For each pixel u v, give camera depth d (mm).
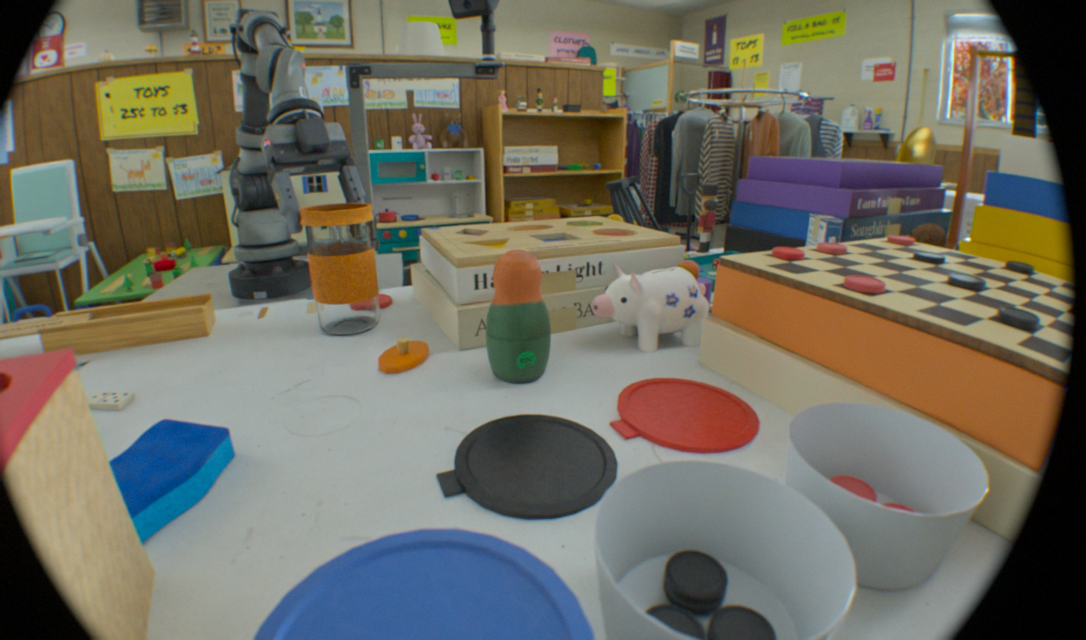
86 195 2262
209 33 4295
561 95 3199
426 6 5052
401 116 2830
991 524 243
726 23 5693
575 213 3184
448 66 991
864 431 294
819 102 4427
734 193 3153
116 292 1711
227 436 333
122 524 210
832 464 303
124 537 208
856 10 4190
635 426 374
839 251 469
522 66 3038
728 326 457
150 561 243
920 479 268
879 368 323
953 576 219
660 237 614
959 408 270
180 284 1064
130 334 534
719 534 248
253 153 898
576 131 3308
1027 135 824
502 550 188
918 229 664
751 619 205
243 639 204
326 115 2662
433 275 643
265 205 954
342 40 4813
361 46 4911
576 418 397
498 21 5406
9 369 170
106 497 200
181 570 240
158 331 548
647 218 3366
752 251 913
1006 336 256
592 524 283
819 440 300
